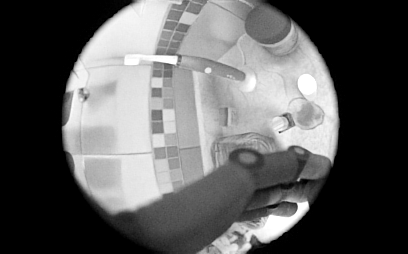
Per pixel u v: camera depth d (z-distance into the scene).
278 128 0.129
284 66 0.146
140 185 0.209
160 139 0.258
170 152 0.264
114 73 0.217
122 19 0.108
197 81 0.318
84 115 0.163
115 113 0.212
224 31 0.206
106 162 0.180
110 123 0.202
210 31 0.207
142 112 0.247
